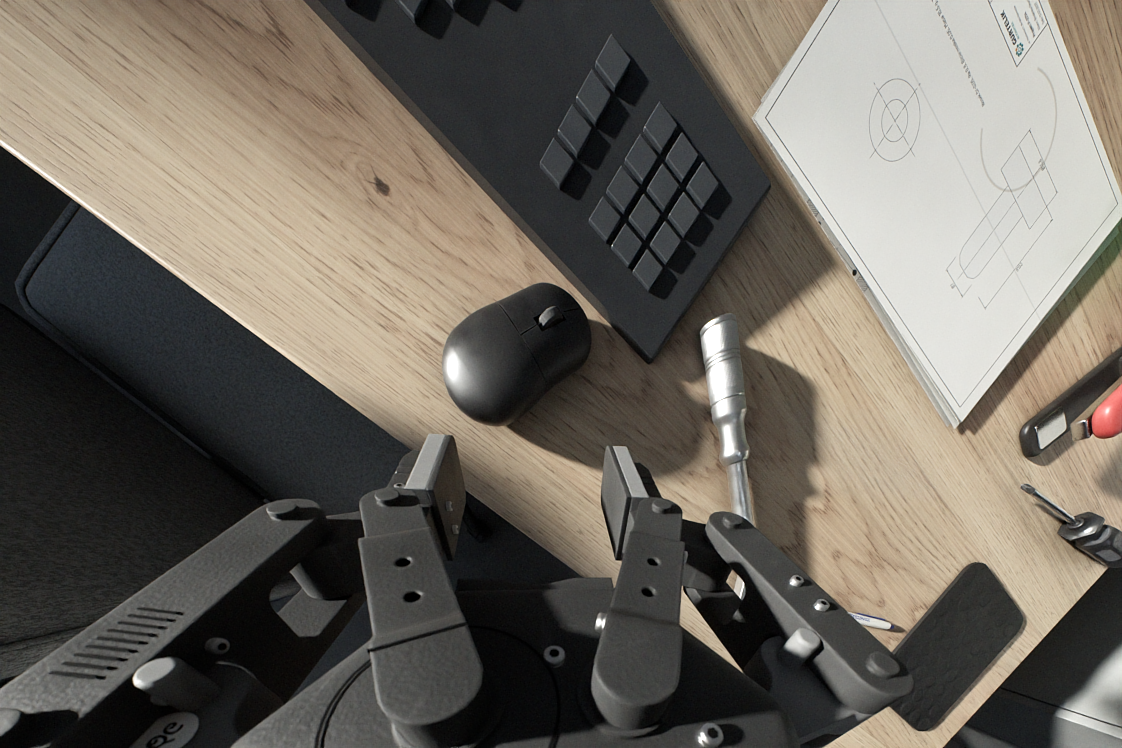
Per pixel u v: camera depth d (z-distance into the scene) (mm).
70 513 257
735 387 257
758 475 307
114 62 180
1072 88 261
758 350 278
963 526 363
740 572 81
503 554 978
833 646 64
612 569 305
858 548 346
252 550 61
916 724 425
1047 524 384
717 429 289
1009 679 742
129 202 194
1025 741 861
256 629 60
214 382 422
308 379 440
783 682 67
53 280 380
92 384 366
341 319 225
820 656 66
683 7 215
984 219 276
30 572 214
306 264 215
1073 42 261
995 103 255
